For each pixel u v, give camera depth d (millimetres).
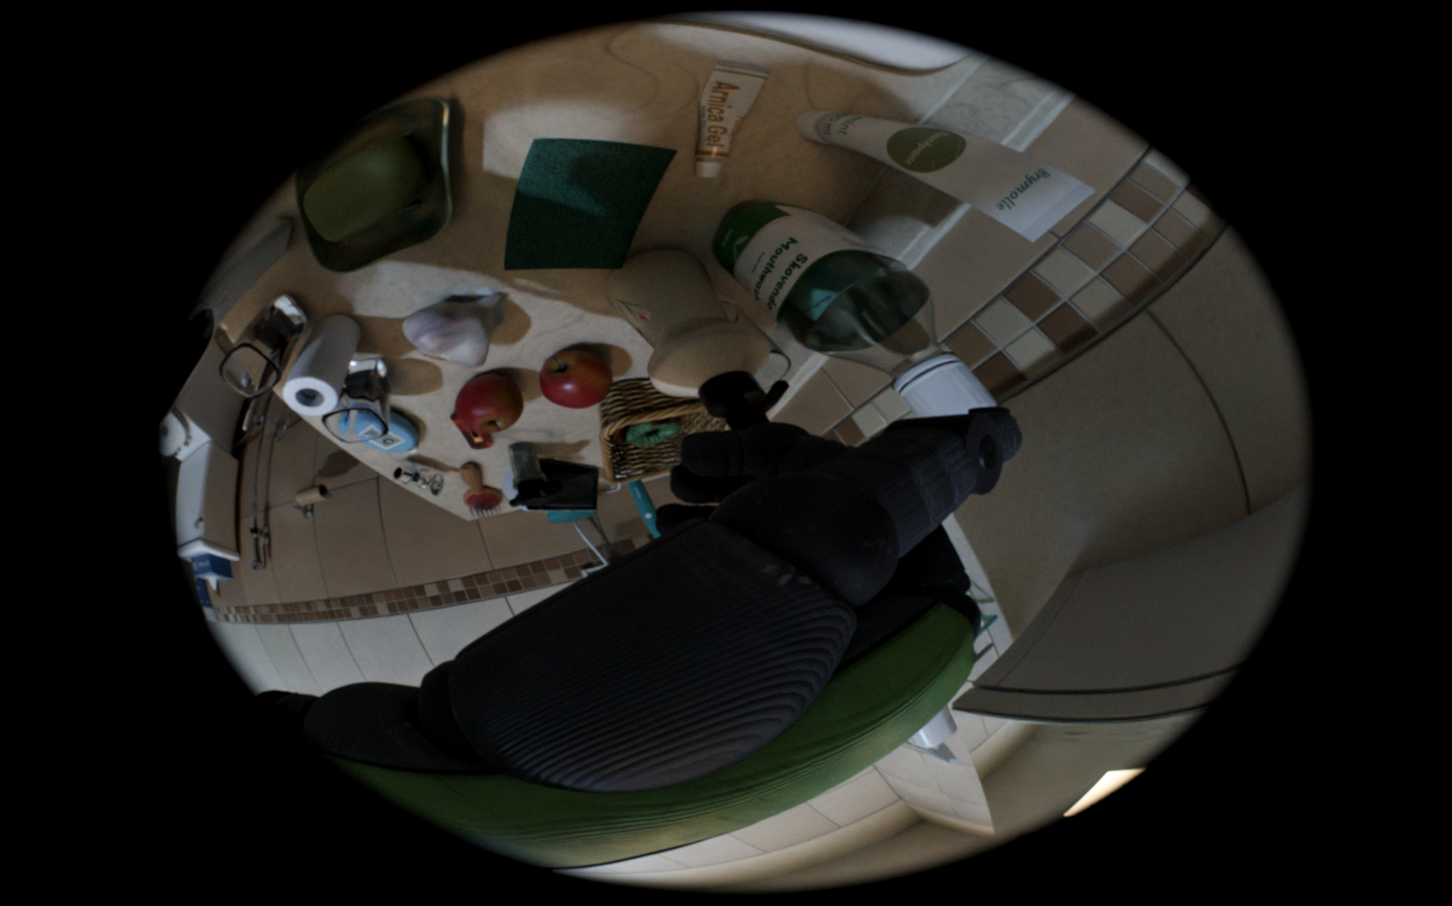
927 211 152
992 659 221
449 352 162
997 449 51
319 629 274
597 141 77
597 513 698
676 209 164
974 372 203
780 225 149
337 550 417
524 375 278
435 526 558
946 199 134
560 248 141
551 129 68
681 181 140
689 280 184
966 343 199
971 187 75
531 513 651
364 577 423
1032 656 100
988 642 227
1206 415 67
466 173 74
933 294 202
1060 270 116
